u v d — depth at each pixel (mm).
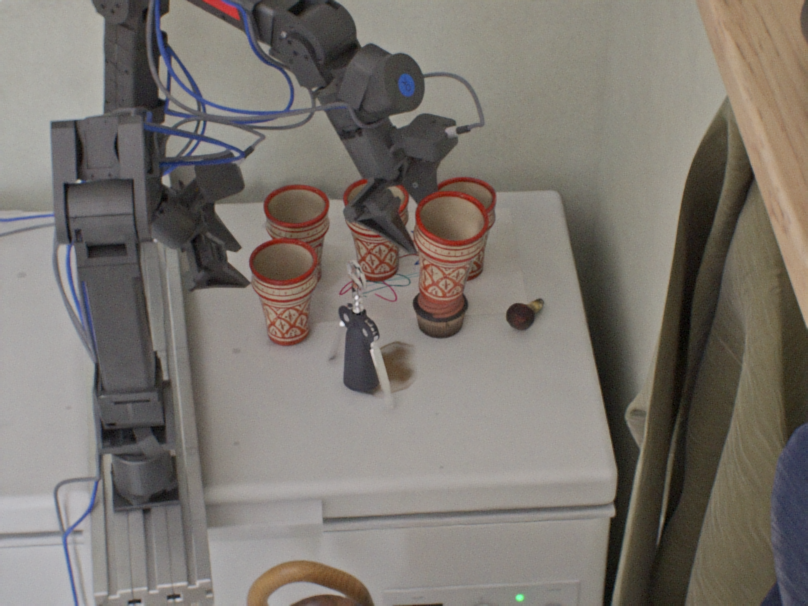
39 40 2303
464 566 2106
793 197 665
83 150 1747
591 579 2136
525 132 2436
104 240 1694
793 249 649
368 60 1870
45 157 2420
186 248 2033
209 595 1867
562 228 2351
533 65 2367
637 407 1522
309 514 1998
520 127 2430
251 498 2009
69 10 2277
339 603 1865
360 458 2036
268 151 2433
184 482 1965
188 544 1897
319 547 2072
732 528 1296
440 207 1995
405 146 1902
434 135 1887
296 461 2034
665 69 1963
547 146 2453
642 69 2106
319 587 2117
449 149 1902
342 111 1906
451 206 1997
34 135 2396
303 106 2389
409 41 2333
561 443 2051
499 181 2487
